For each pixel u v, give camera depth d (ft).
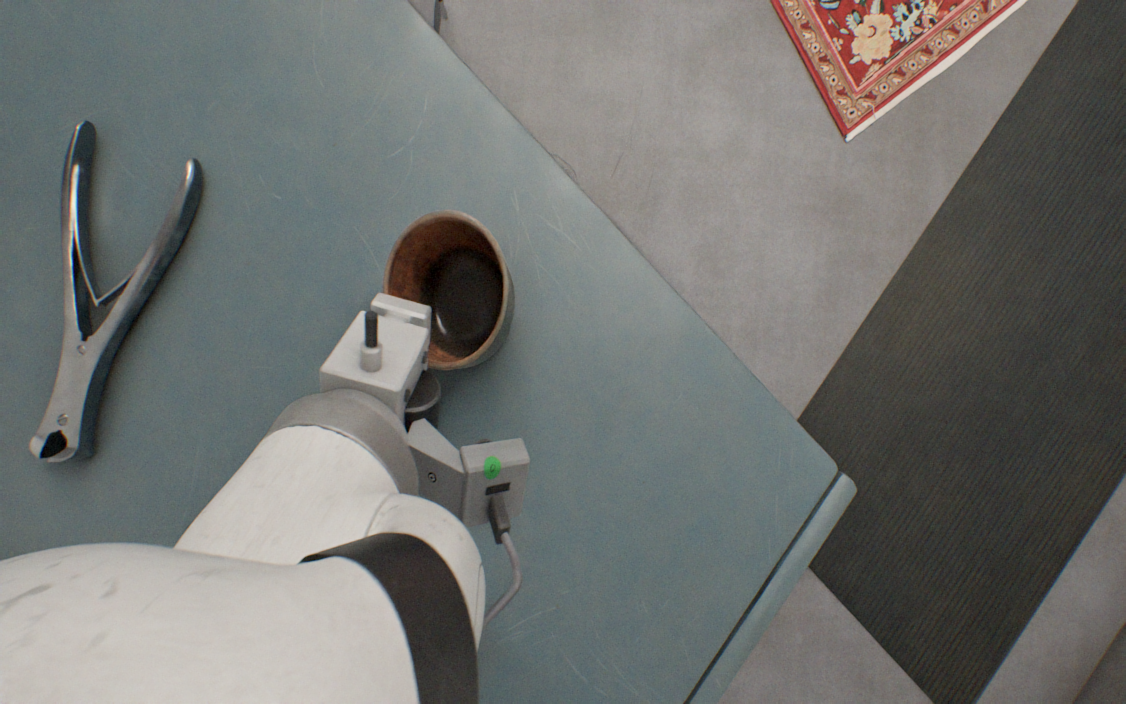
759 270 4.679
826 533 1.371
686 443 1.376
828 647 4.584
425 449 0.907
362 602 0.428
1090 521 4.584
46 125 1.410
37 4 1.419
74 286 1.339
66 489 1.382
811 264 4.678
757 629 1.362
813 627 4.589
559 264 1.391
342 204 1.399
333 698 0.360
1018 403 4.616
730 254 4.685
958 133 4.704
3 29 1.418
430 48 1.410
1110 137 4.677
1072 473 4.596
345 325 1.390
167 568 0.394
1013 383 4.628
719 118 4.719
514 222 1.395
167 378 1.389
